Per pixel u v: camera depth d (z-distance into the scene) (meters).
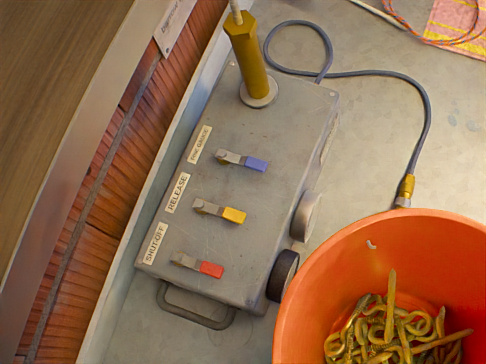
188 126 0.738
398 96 0.784
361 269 0.578
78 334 0.668
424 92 0.778
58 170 0.202
